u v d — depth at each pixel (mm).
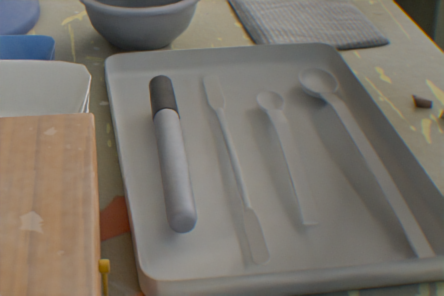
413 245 355
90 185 323
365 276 336
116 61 529
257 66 529
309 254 365
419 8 2044
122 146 457
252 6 616
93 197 316
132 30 541
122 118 487
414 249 353
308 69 501
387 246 364
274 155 439
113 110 464
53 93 470
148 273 341
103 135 474
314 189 409
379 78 508
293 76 517
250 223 381
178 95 506
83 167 334
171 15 536
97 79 535
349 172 419
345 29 566
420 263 333
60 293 269
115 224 399
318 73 500
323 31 567
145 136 467
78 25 615
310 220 379
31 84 472
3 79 475
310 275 335
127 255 379
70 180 327
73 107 456
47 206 313
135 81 526
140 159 447
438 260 332
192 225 377
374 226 378
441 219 369
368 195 400
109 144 465
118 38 551
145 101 503
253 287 338
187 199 382
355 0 622
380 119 442
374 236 372
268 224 387
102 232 394
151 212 404
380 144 437
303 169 409
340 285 338
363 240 370
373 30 564
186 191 388
